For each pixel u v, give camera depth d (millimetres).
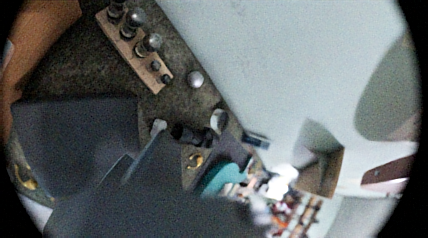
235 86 357
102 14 121
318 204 1268
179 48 283
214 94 419
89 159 112
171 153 64
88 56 139
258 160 1217
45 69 75
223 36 222
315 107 223
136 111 167
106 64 169
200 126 397
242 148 718
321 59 136
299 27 124
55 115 72
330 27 90
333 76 139
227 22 188
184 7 197
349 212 582
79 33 112
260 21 154
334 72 133
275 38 164
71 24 89
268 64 220
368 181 78
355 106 135
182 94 320
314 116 247
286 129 394
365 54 70
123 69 197
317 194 271
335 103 172
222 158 550
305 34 126
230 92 404
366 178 90
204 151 439
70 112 90
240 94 379
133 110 163
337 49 104
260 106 371
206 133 306
